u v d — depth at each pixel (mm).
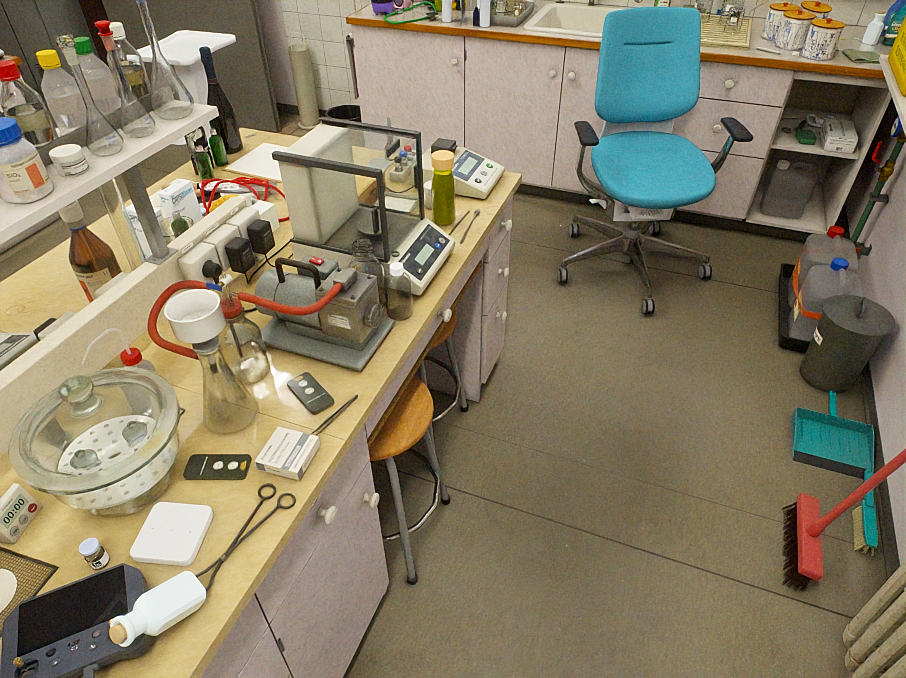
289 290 1315
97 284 1400
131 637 820
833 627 1703
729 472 2091
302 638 1257
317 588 1269
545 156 3284
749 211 3167
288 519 1052
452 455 2159
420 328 1423
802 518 1828
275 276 1340
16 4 4225
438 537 1924
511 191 1906
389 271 1475
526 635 1698
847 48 2711
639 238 2869
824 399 2332
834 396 2262
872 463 2091
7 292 1543
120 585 919
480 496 2033
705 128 2905
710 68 2743
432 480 2082
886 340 2277
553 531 1934
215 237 1432
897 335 2190
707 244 3126
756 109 2777
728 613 1736
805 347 2497
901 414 2003
